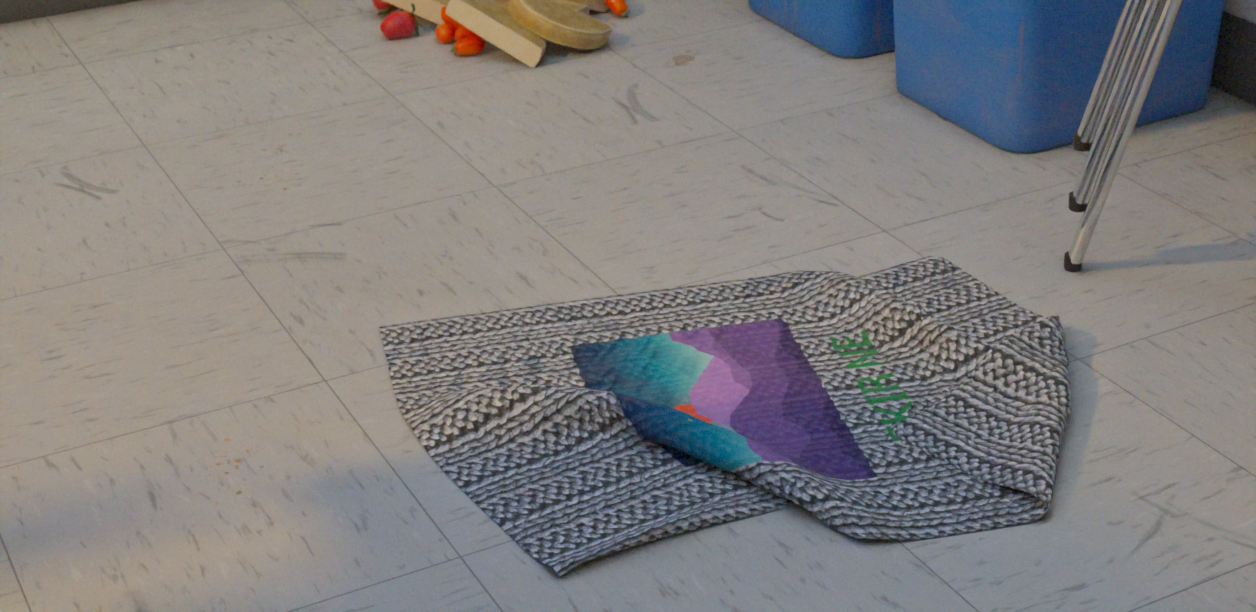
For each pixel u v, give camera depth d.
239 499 1.580
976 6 2.183
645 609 1.440
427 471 1.615
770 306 1.868
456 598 1.455
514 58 2.500
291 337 1.828
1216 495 1.568
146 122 2.317
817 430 1.662
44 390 1.744
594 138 2.256
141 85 2.428
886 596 1.451
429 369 1.765
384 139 2.261
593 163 2.190
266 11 2.679
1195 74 2.279
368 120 2.315
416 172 2.174
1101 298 1.880
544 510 1.556
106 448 1.653
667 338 1.813
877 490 1.575
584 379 1.745
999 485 1.581
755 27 2.596
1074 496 1.570
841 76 2.427
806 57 2.490
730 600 1.449
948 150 2.212
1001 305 1.864
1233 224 2.026
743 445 1.584
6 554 1.514
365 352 1.800
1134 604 1.439
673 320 1.845
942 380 1.735
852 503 1.538
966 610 1.435
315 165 2.195
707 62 2.478
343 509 1.565
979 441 1.639
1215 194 2.095
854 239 2.005
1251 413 1.683
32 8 2.657
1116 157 1.846
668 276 1.934
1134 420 1.675
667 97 2.370
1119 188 2.112
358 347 1.809
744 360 1.773
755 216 2.058
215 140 2.264
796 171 2.164
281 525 1.546
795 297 1.878
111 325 1.854
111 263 1.975
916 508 1.552
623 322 1.842
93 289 1.923
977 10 2.183
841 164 2.180
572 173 2.166
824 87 2.394
